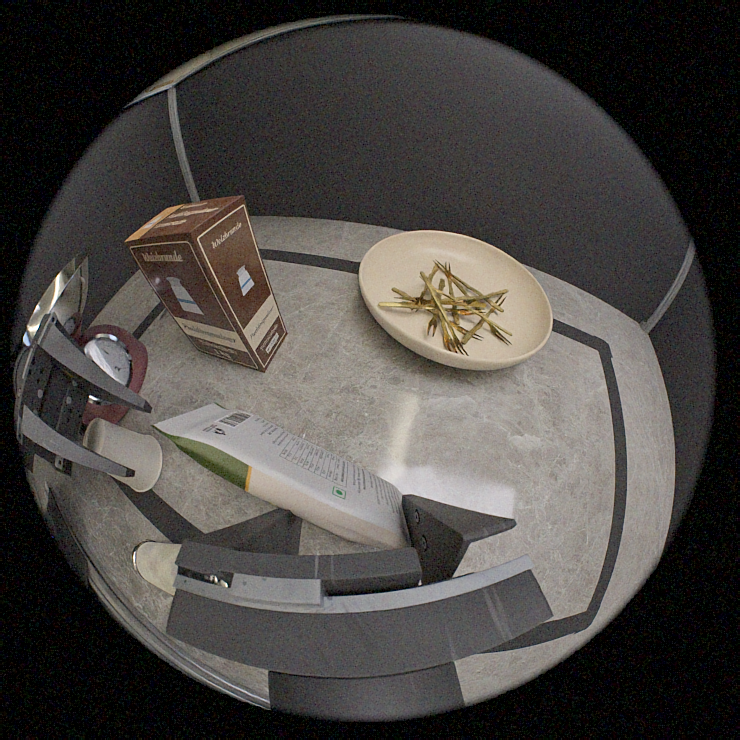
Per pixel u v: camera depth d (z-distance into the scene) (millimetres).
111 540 158
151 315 377
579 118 140
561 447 246
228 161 452
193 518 203
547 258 425
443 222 466
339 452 253
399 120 311
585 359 322
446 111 268
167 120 287
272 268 434
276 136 384
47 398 67
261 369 299
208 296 199
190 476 229
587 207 289
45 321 66
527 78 127
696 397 153
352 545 201
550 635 105
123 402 117
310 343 333
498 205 386
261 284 248
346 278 411
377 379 302
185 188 515
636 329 378
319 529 209
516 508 213
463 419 273
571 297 413
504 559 184
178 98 237
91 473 204
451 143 320
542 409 276
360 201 487
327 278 412
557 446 248
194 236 144
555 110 161
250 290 233
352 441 260
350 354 323
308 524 212
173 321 365
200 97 261
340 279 410
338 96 287
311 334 342
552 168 271
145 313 383
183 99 248
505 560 183
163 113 251
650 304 331
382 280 383
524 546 188
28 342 112
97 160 161
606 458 229
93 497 185
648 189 138
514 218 393
